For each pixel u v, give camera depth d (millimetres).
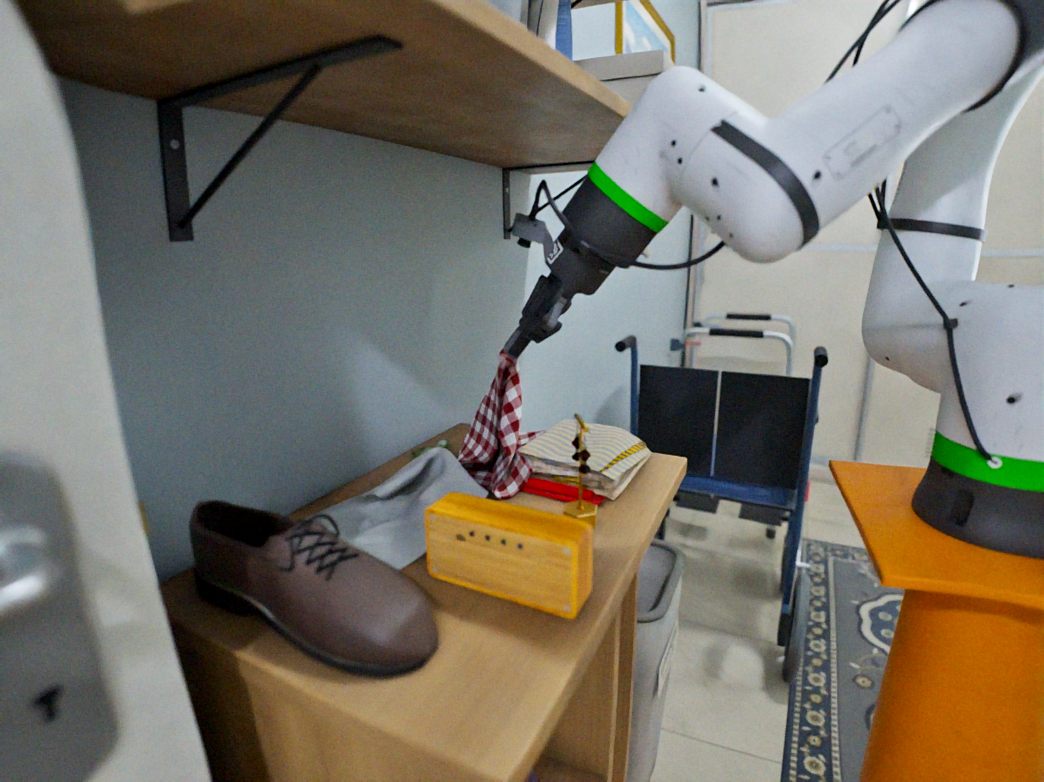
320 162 658
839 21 2286
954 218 617
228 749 484
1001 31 416
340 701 375
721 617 1785
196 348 544
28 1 339
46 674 280
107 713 305
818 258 2568
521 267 1156
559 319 1372
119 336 473
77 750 298
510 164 993
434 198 865
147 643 324
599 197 562
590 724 600
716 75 2571
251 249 588
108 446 295
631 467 733
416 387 871
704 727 1365
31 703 279
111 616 305
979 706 567
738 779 1209
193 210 493
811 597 1860
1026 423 488
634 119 538
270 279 613
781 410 1401
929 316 587
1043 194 2113
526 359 1223
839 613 1767
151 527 516
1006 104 593
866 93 429
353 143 702
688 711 1419
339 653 402
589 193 570
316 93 496
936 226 622
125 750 321
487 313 1047
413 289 840
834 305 2584
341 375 724
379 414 799
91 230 440
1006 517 510
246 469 610
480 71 448
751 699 1446
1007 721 565
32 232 254
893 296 666
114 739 310
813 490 2671
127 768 324
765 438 1435
